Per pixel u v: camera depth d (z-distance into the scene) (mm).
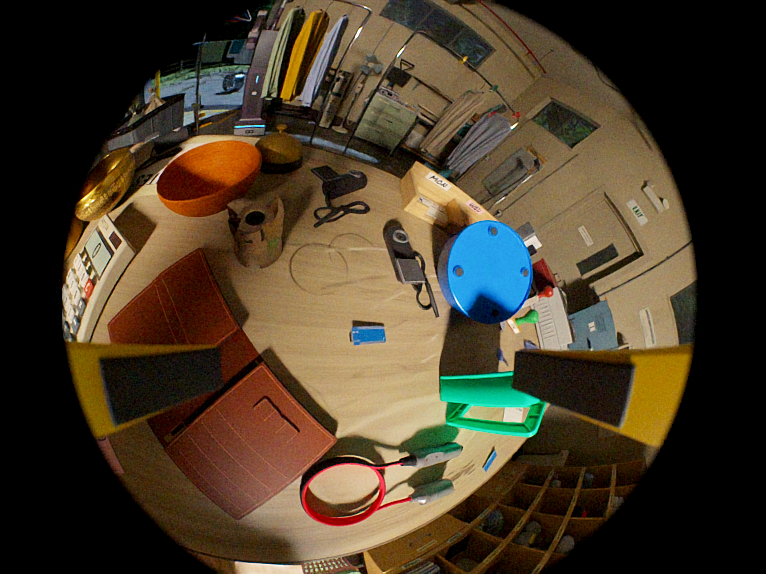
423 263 257
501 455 202
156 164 89
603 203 852
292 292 157
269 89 543
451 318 247
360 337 169
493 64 910
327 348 155
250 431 92
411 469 140
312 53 422
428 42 817
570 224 1319
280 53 303
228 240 139
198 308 102
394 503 106
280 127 151
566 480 517
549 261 1624
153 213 90
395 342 190
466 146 1213
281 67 435
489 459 184
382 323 191
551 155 1252
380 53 1067
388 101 1610
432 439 165
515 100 1404
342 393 146
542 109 1116
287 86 557
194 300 102
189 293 100
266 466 85
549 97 852
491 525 478
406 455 145
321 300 169
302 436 109
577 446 749
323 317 164
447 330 234
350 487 109
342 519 86
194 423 71
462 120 841
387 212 267
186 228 115
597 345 755
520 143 1635
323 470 99
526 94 1159
